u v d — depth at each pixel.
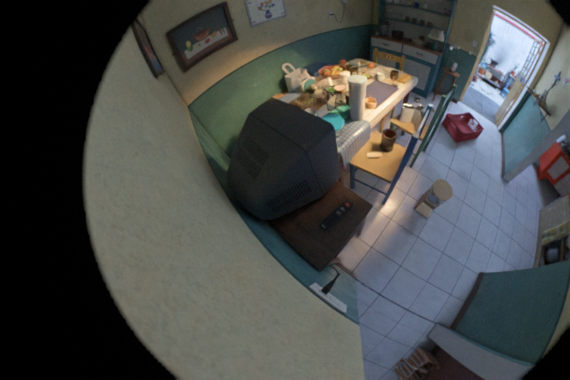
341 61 1.363
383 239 1.333
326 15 1.394
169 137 0.230
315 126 0.444
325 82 1.115
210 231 0.185
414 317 0.946
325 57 1.949
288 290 0.235
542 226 1.061
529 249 1.029
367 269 1.207
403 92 1.206
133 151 0.073
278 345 0.087
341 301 0.372
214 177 0.443
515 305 0.407
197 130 0.720
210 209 0.245
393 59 1.383
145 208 0.069
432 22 1.469
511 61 2.174
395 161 1.195
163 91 0.313
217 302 0.084
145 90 0.138
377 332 0.901
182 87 0.721
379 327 0.926
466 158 1.749
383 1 1.512
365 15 1.820
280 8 0.931
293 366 0.067
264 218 0.529
